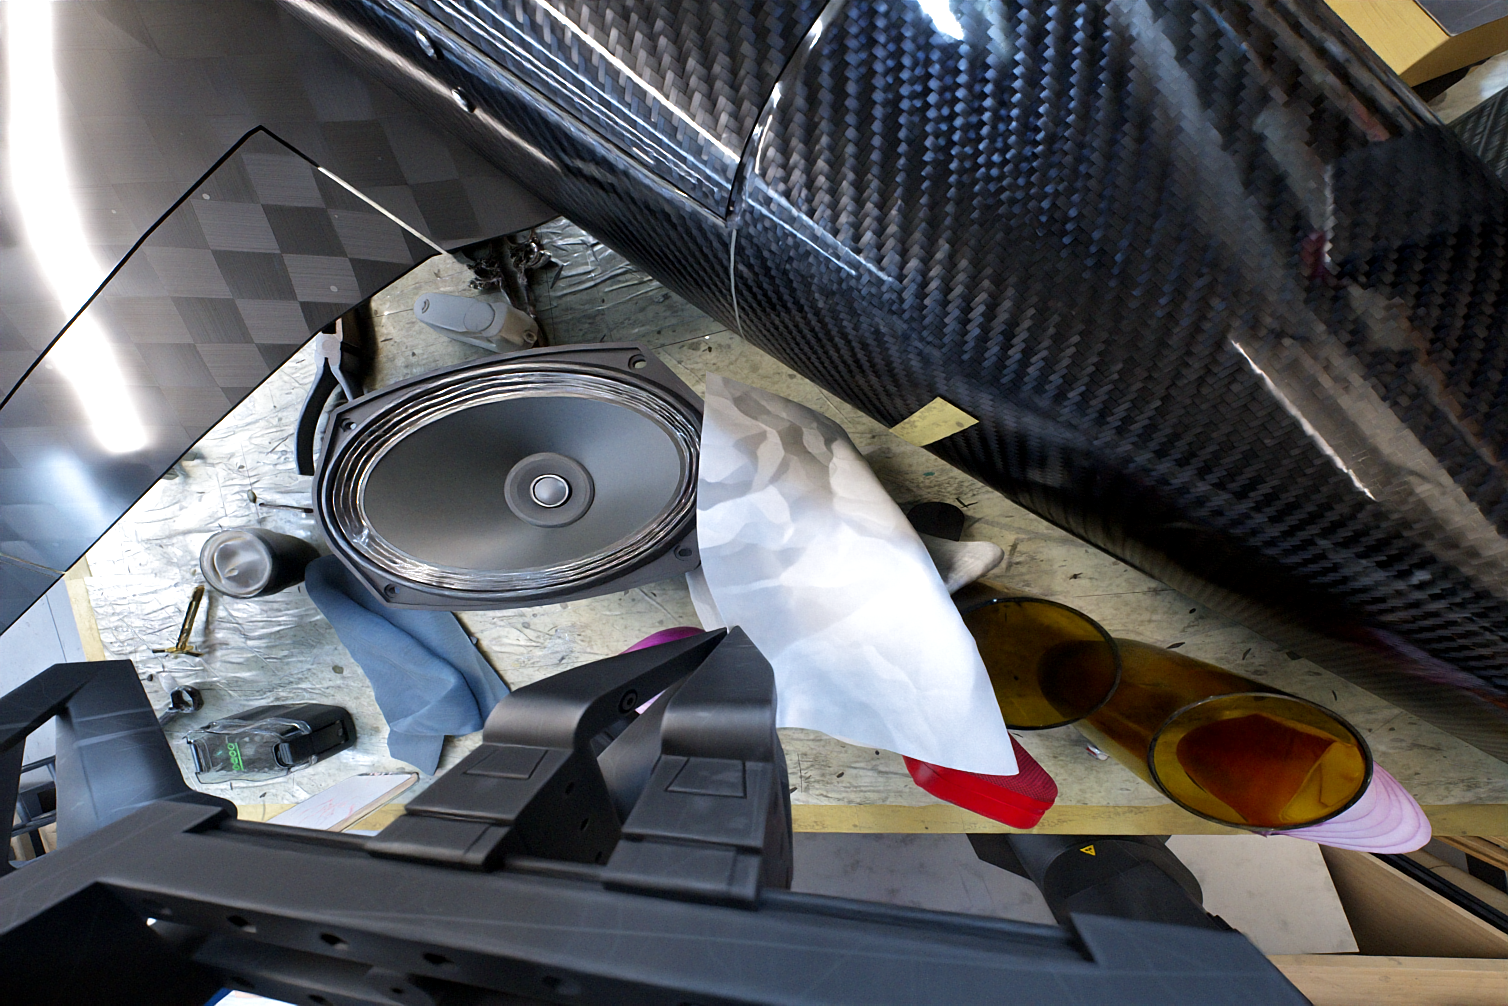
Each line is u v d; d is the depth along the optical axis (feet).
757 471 0.492
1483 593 0.294
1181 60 0.222
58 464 0.527
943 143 0.240
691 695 0.206
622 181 0.334
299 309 0.503
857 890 1.313
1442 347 0.244
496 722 0.202
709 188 0.298
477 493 0.624
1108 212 0.240
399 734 0.906
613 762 0.270
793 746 0.799
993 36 0.223
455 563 0.574
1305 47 0.221
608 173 0.335
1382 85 0.227
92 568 1.059
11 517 0.541
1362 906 2.529
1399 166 0.229
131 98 0.418
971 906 1.260
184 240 0.463
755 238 0.315
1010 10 0.220
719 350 0.770
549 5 0.255
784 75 0.242
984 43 0.224
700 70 0.251
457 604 0.560
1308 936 1.123
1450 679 0.377
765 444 0.503
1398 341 0.245
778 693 0.464
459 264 0.841
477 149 0.438
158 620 1.036
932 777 0.500
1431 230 0.233
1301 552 0.326
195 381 0.516
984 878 1.248
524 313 0.767
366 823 0.972
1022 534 0.710
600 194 0.368
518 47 0.281
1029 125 0.232
